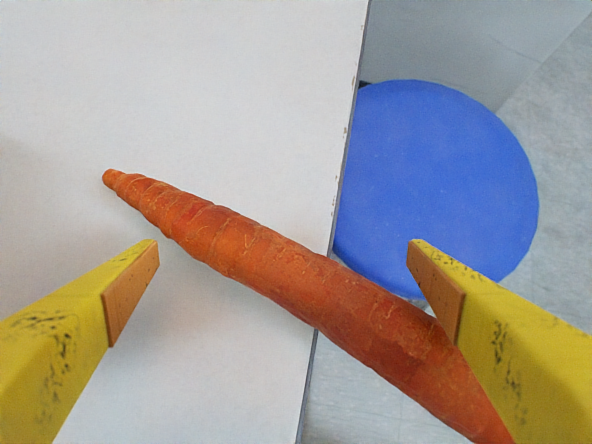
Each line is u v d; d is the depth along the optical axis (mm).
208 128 211
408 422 871
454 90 608
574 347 74
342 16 247
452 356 112
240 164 206
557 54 1288
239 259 127
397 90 586
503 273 520
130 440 161
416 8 814
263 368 176
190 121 211
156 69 220
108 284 102
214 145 208
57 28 221
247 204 200
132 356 171
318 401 865
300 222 200
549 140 1168
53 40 219
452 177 546
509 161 567
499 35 834
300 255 128
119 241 187
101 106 208
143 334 175
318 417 855
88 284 100
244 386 172
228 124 213
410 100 582
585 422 59
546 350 73
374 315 118
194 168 203
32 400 69
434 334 116
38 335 76
